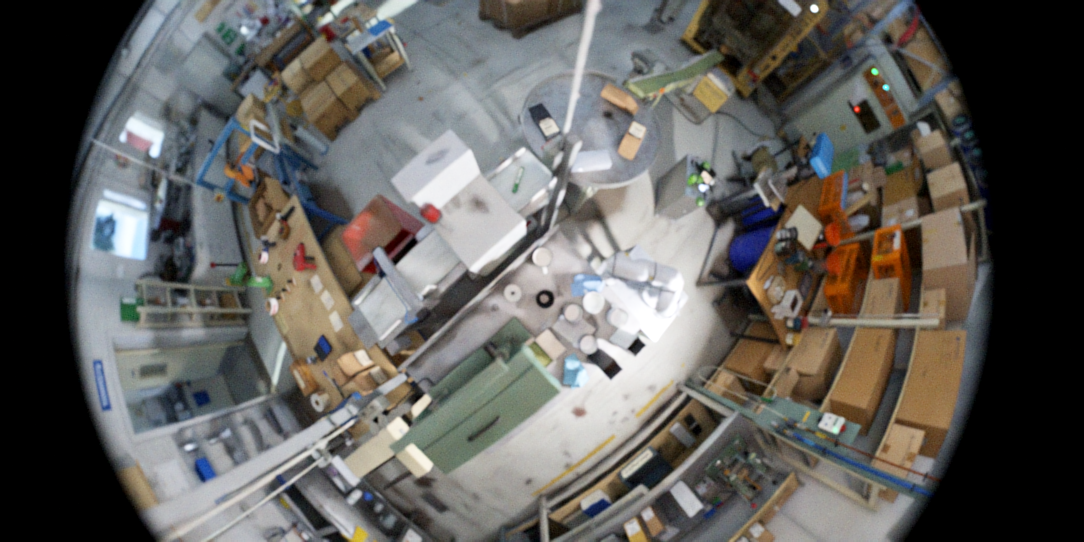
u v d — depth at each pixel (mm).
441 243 1277
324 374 1200
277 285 1262
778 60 1539
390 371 1212
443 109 2330
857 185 1053
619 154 1480
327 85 1949
